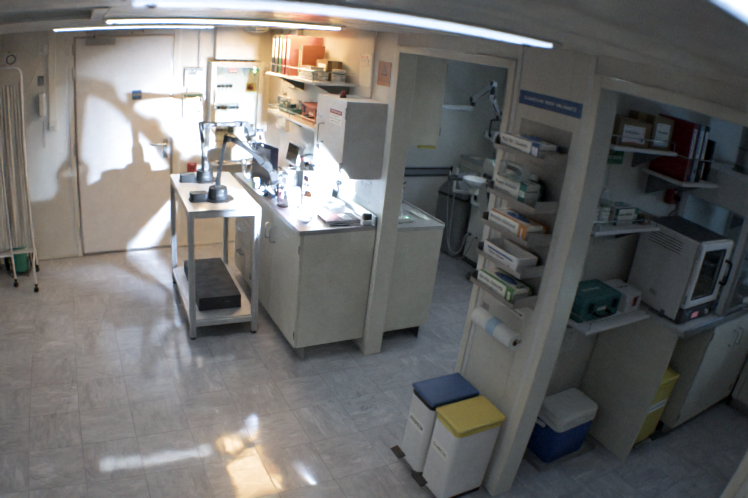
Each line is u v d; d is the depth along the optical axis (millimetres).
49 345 3571
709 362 2791
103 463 2625
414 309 3941
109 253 5101
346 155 3217
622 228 2379
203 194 3606
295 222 3410
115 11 1771
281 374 3519
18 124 3856
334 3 1204
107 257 5021
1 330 3674
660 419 3023
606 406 2939
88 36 4218
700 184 2418
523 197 2108
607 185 2504
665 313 2558
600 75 1761
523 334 2349
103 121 4589
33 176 4525
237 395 3279
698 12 428
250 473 2684
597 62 1771
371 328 3720
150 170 4951
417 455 2674
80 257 4980
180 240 5355
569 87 1923
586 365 3079
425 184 6219
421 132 3359
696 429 3074
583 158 1907
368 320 3695
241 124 4052
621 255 2785
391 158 3238
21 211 4150
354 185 3701
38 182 4566
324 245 3378
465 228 5553
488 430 2420
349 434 3021
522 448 2508
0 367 3262
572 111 1929
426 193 6276
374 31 3207
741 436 2973
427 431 2589
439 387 2631
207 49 4684
